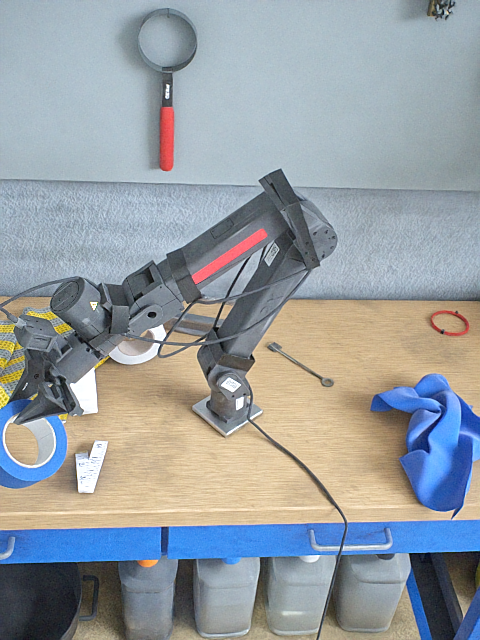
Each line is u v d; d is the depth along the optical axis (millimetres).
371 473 1191
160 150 1278
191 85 1229
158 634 1681
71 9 1141
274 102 1259
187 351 1386
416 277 1544
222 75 1223
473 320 1522
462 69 1248
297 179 1353
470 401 1336
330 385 1337
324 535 1246
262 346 1412
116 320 1026
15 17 1142
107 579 1832
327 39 1199
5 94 1215
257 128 1286
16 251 1427
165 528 1232
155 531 1203
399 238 1480
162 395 1292
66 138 1270
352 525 1234
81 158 1295
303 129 1293
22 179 1312
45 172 1306
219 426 1231
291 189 1012
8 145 1270
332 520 1153
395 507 1145
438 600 2031
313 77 1237
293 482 1165
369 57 1223
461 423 1281
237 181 1347
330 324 1478
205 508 1115
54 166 1301
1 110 1231
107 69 1202
